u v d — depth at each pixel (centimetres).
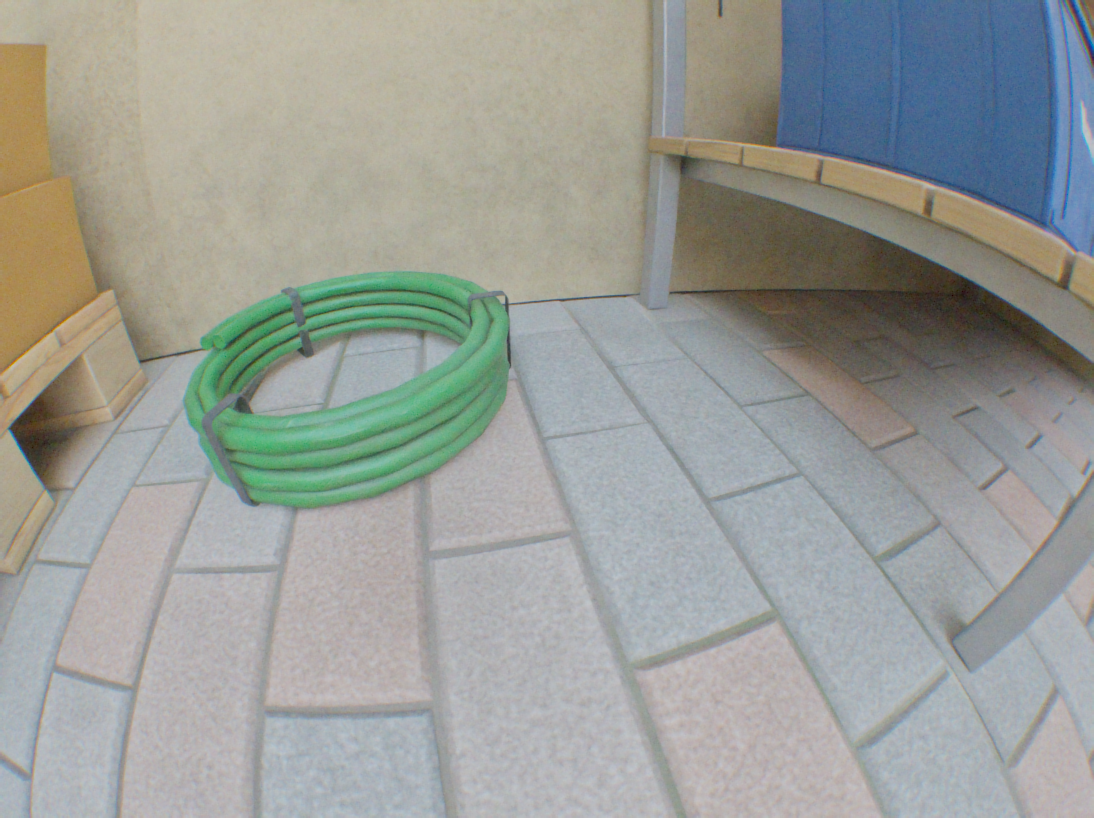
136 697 14.6
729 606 21.9
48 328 27.2
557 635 21.4
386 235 52.2
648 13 40.8
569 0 38.9
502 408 39.6
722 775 13.7
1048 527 19.3
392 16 36.6
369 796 13.3
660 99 43.4
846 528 25.4
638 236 59.2
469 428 33.4
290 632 20.5
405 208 50.8
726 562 24.5
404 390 28.7
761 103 49.7
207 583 22.6
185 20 28.1
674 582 23.7
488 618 22.4
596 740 16.2
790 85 30.6
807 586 22.1
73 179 33.1
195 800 10.6
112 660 15.7
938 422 35.0
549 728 16.9
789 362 46.2
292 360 48.9
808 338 52.0
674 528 27.3
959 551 21.2
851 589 21.2
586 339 51.1
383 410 26.8
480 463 33.4
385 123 44.2
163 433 36.9
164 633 18.6
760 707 16.3
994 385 41.3
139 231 41.6
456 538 27.2
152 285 46.2
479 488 31.1
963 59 12.3
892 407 38.3
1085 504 7.6
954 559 20.8
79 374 33.4
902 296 73.4
